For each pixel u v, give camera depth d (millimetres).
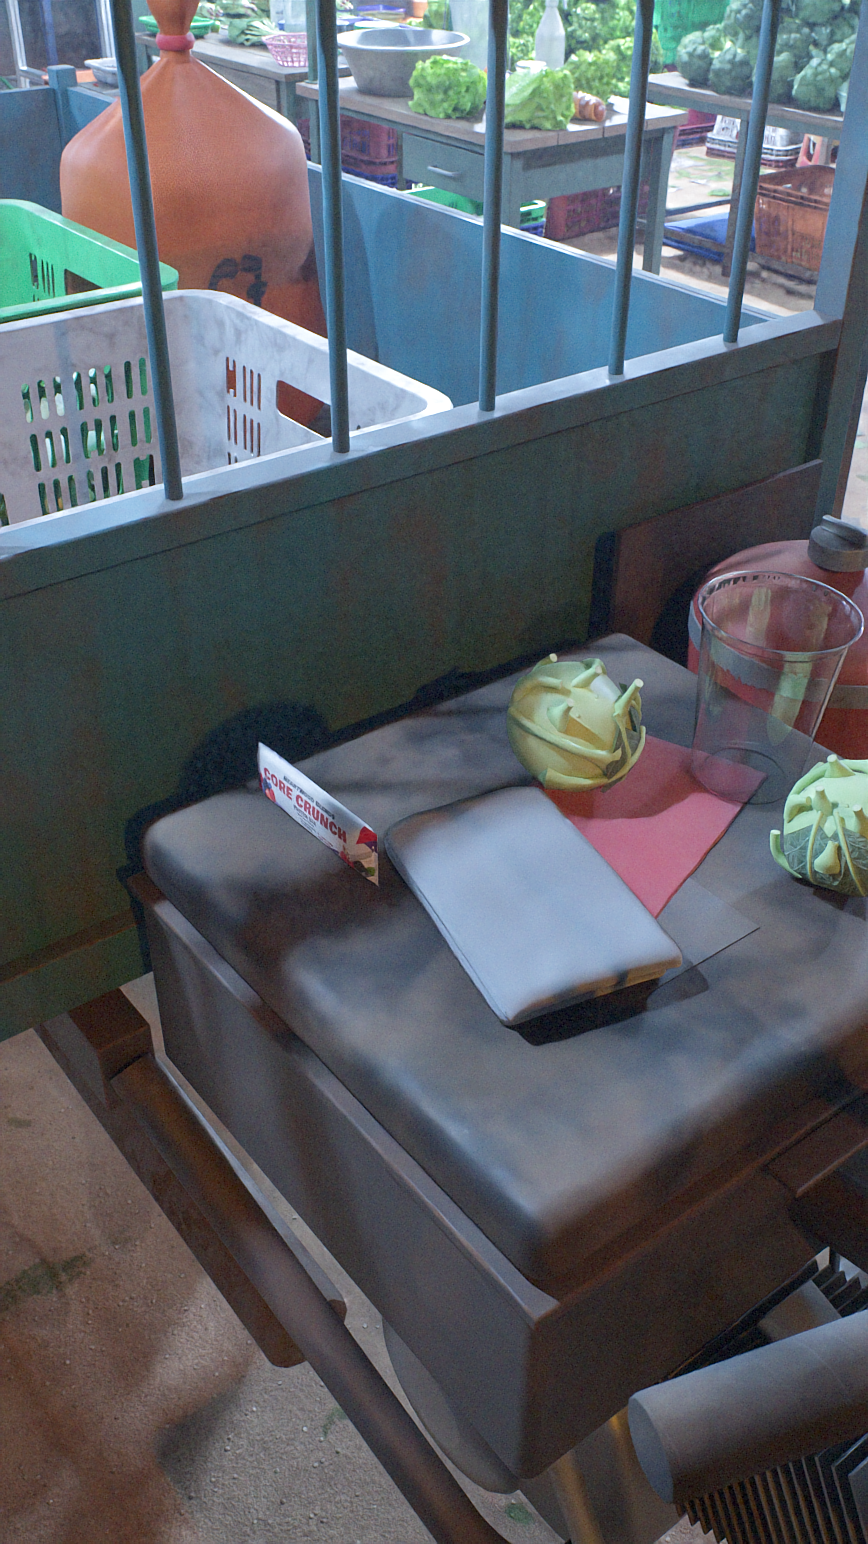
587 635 1389
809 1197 928
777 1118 858
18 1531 1454
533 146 3676
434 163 3932
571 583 1337
